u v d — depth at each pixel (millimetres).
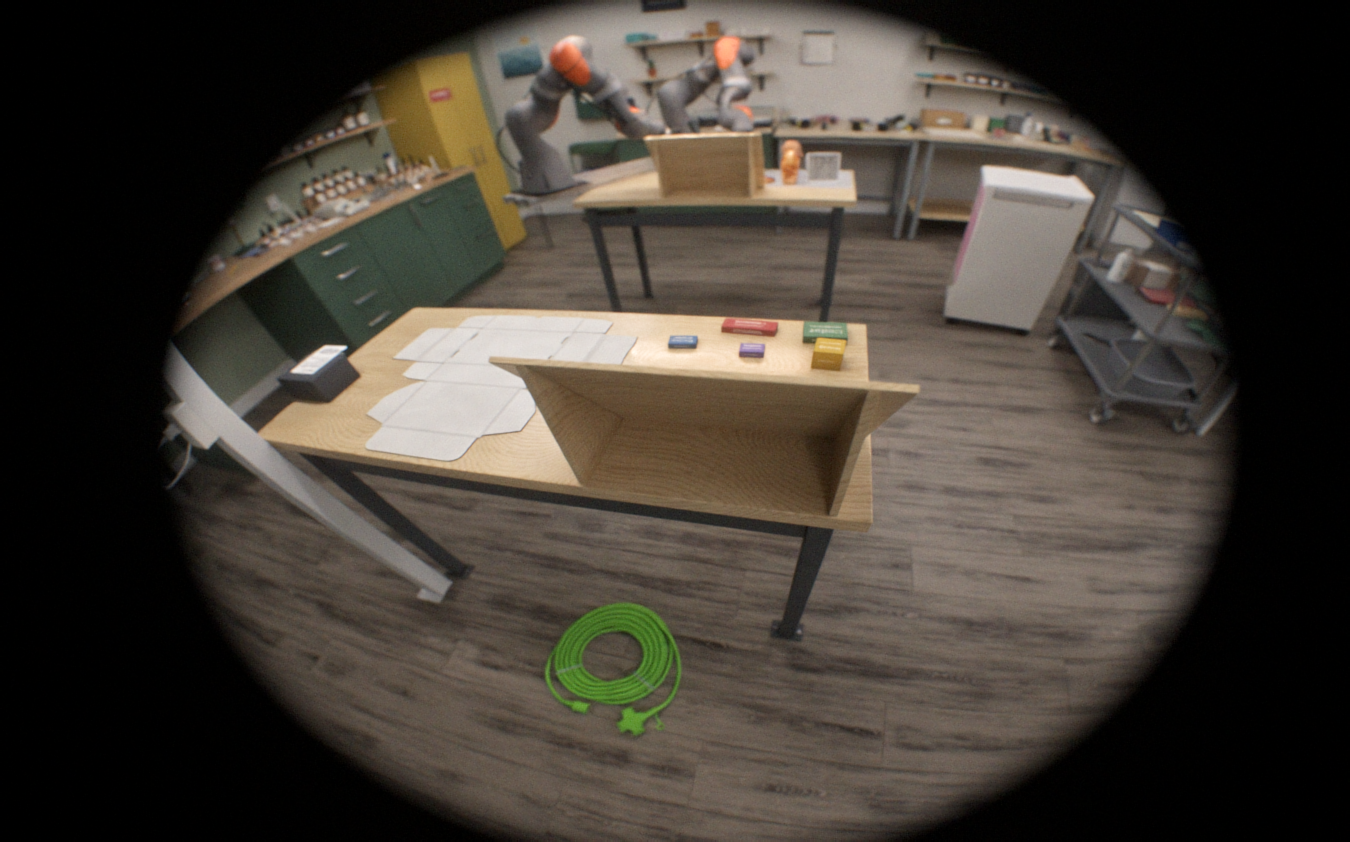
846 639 1261
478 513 1694
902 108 3217
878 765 1003
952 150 3389
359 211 2211
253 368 2335
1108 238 1767
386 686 1209
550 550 1554
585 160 4085
